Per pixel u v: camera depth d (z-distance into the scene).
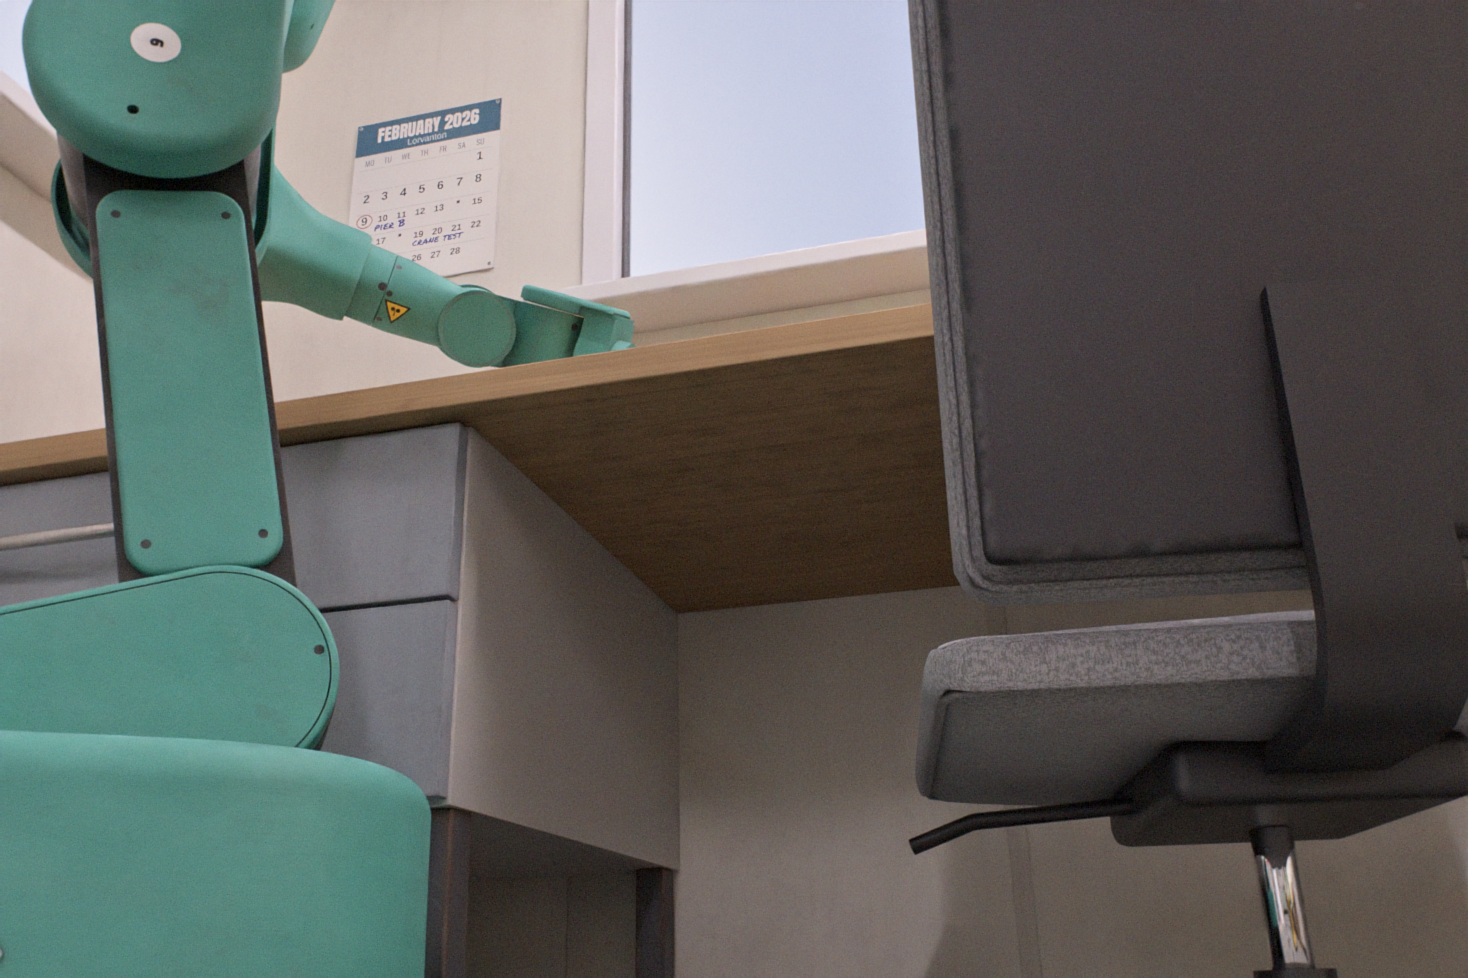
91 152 0.816
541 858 1.303
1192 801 0.755
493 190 1.870
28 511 1.112
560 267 1.797
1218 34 0.752
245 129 0.837
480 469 1.052
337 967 0.571
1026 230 0.732
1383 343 0.676
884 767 1.443
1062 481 0.691
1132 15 0.762
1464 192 0.709
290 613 0.750
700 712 1.521
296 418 1.043
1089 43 0.760
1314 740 0.670
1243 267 0.711
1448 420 0.676
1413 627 0.630
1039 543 0.683
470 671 0.993
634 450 1.099
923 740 0.872
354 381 1.823
